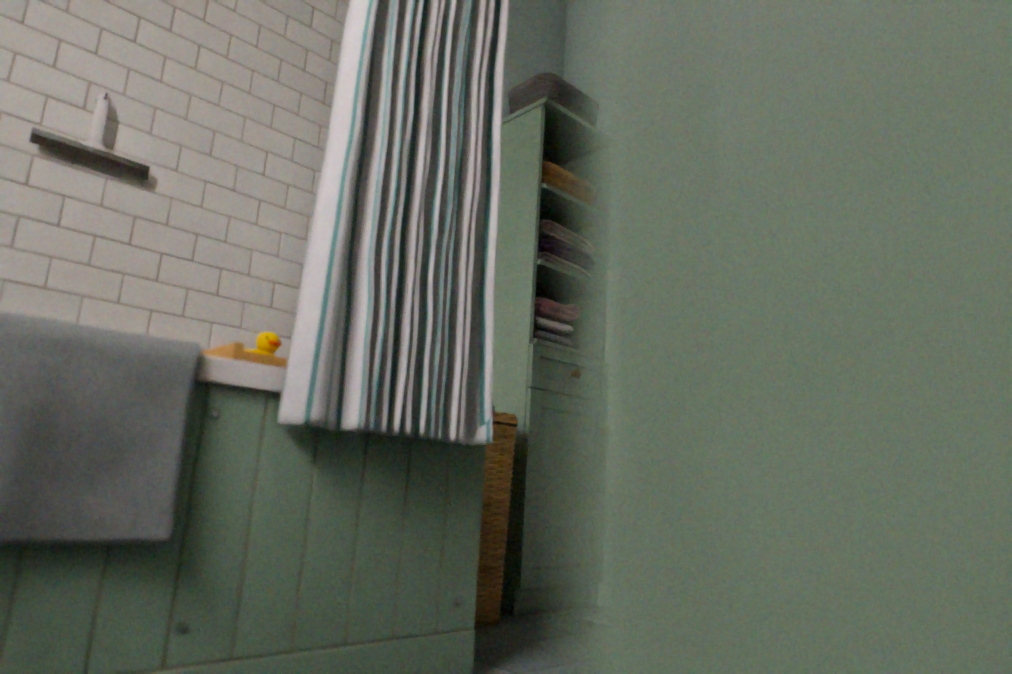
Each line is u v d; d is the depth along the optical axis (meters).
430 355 1.290
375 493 1.235
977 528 0.067
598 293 0.112
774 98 0.093
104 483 0.921
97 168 1.637
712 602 0.086
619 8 0.122
